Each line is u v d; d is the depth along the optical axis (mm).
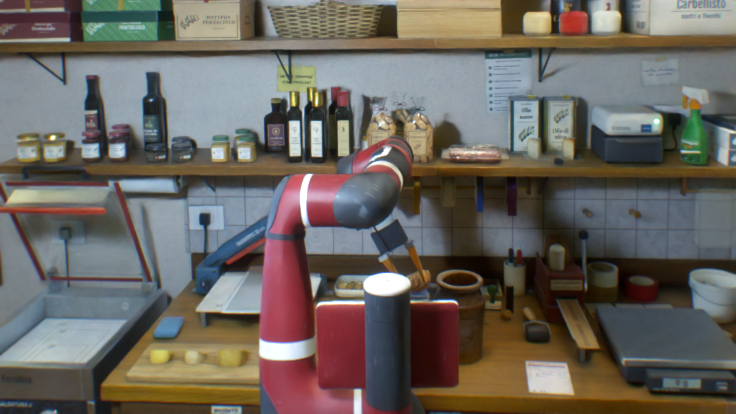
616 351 1735
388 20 2271
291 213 1315
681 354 1690
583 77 2243
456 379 1251
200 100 2346
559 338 1934
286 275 1306
